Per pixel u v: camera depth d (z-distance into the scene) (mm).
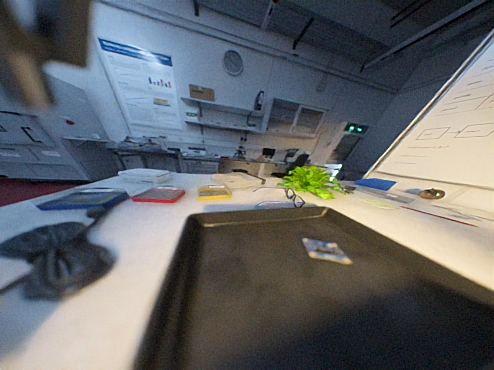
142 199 276
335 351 89
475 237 271
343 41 1575
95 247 150
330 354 87
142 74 1586
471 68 507
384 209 387
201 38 1490
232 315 103
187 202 304
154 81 1645
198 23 1400
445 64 1821
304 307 113
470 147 505
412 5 1508
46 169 1470
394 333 101
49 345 81
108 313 98
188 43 1496
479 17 1587
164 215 239
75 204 224
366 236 209
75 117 1459
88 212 207
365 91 2202
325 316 108
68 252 141
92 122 1653
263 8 1301
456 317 117
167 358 79
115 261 140
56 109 1290
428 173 606
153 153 1624
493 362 91
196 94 1624
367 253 188
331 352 88
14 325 88
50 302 101
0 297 101
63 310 97
